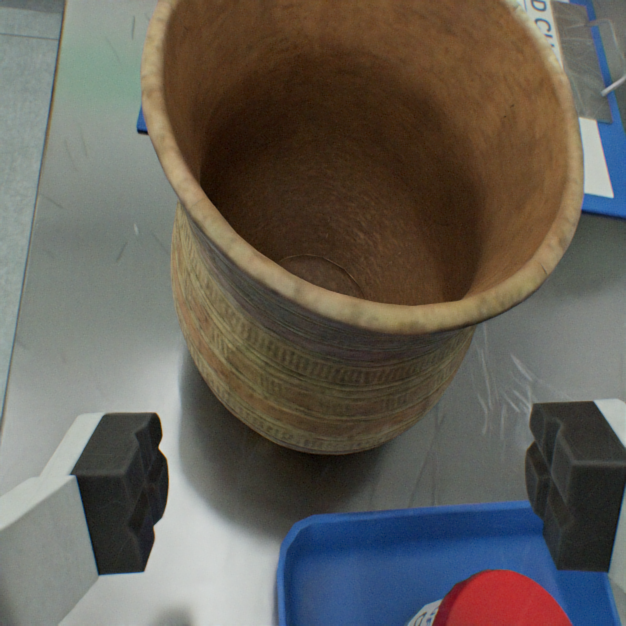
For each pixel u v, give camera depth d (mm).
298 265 282
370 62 218
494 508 226
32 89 1460
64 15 341
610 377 297
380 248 274
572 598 236
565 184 157
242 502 240
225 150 232
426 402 196
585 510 85
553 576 243
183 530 231
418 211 260
